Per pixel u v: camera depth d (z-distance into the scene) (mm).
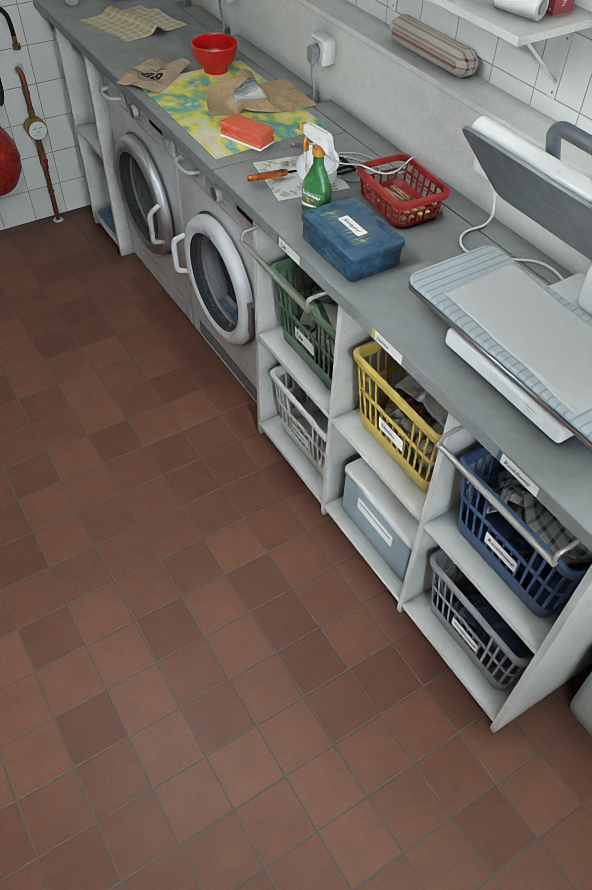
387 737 1951
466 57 1853
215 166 2053
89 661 2066
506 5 1544
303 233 1819
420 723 1977
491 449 1431
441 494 1768
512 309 1506
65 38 2861
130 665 2062
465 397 1489
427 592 2169
